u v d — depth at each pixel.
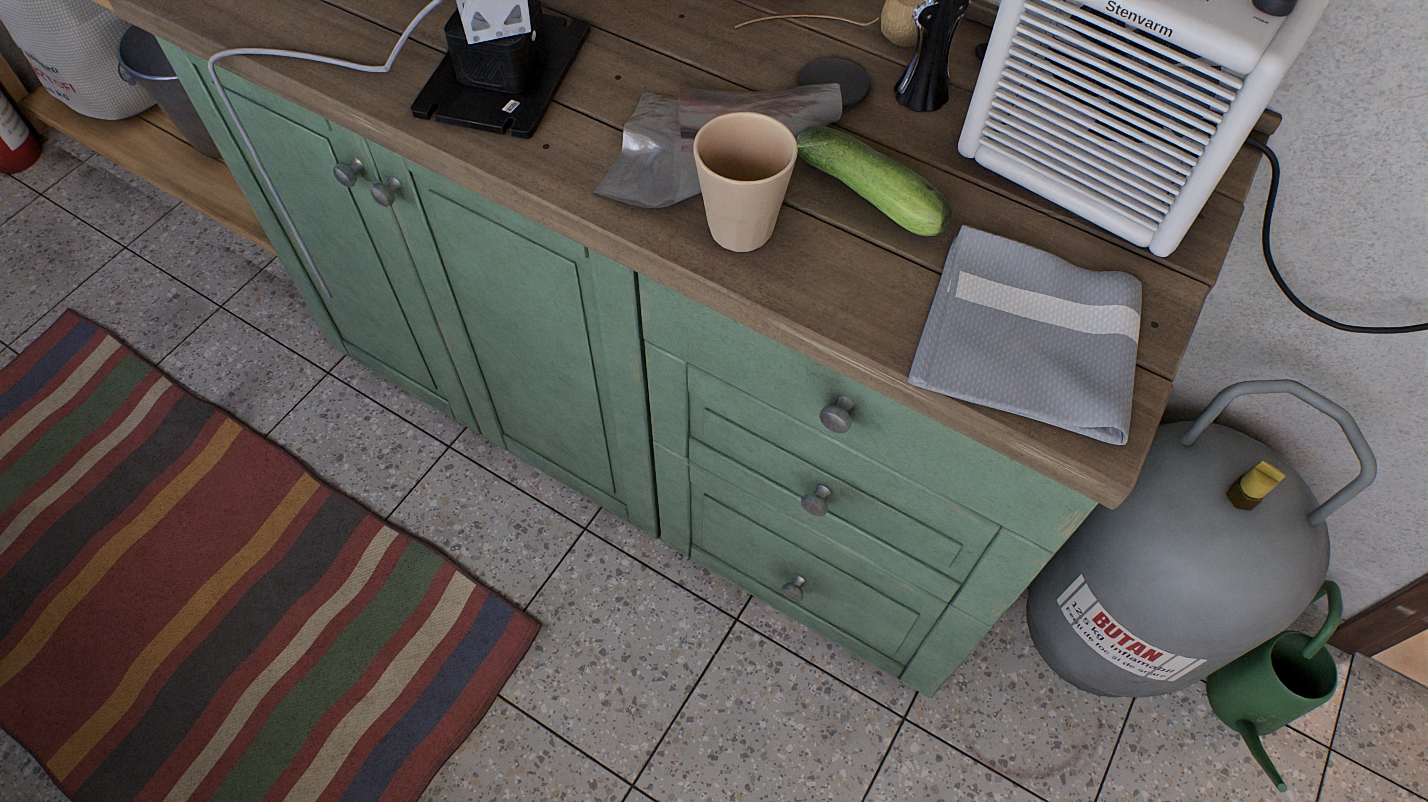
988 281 0.794
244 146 1.207
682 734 1.381
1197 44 0.651
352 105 0.913
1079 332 0.767
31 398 1.672
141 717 1.371
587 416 1.243
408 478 1.604
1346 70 0.835
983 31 0.989
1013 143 0.818
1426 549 1.212
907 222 0.801
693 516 1.315
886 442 0.881
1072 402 0.723
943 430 0.815
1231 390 1.039
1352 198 0.922
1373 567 1.294
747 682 1.424
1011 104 0.858
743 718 1.395
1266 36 0.642
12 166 1.976
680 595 1.498
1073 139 0.775
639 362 1.039
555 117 0.905
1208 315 1.134
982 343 0.756
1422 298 0.958
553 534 1.552
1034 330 0.767
